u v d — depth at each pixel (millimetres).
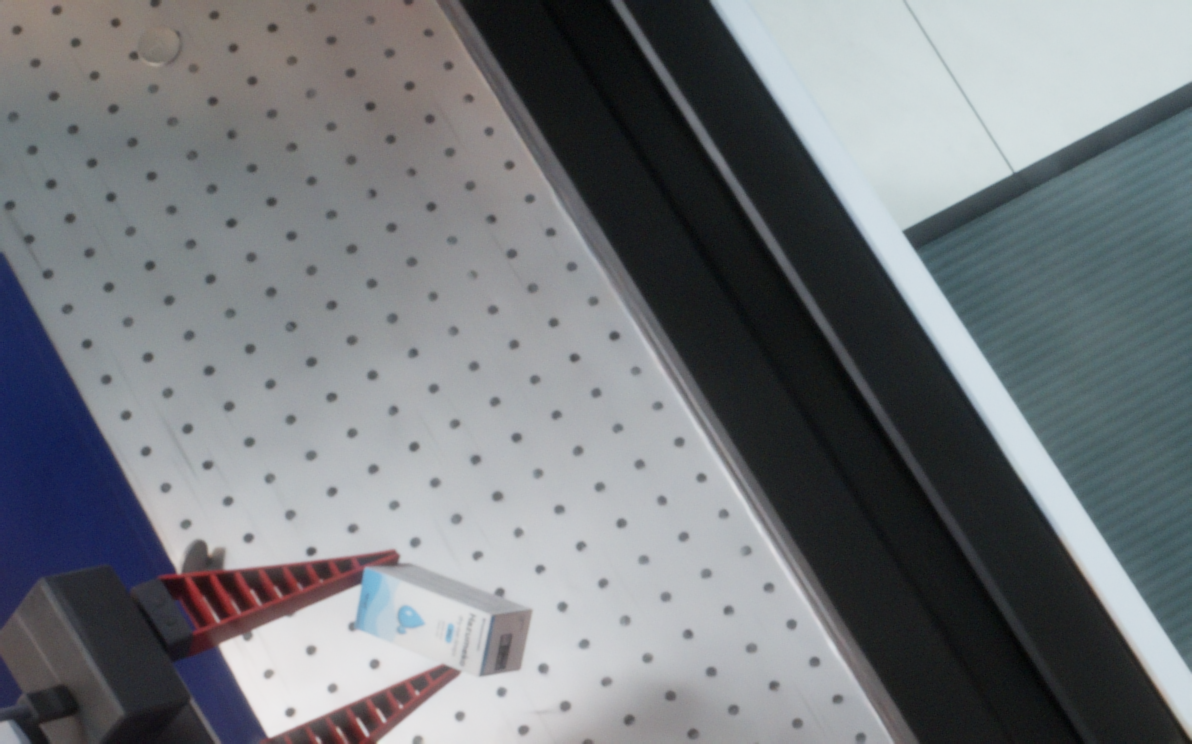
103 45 1338
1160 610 2009
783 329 404
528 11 409
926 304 397
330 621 1249
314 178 1324
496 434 1282
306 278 1303
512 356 1295
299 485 1269
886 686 378
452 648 1043
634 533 1270
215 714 1231
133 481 1266
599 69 417
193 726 982
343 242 1310
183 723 981
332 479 1271
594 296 1308
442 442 1280
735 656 1253
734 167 403
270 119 1330
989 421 392
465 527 1267
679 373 393
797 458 388
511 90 406
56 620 876
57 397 1276
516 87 405
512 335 1299
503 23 409
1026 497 388
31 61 1334
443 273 1308
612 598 1259
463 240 1314
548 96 405
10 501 1259
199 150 1322
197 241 1307
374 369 1290
